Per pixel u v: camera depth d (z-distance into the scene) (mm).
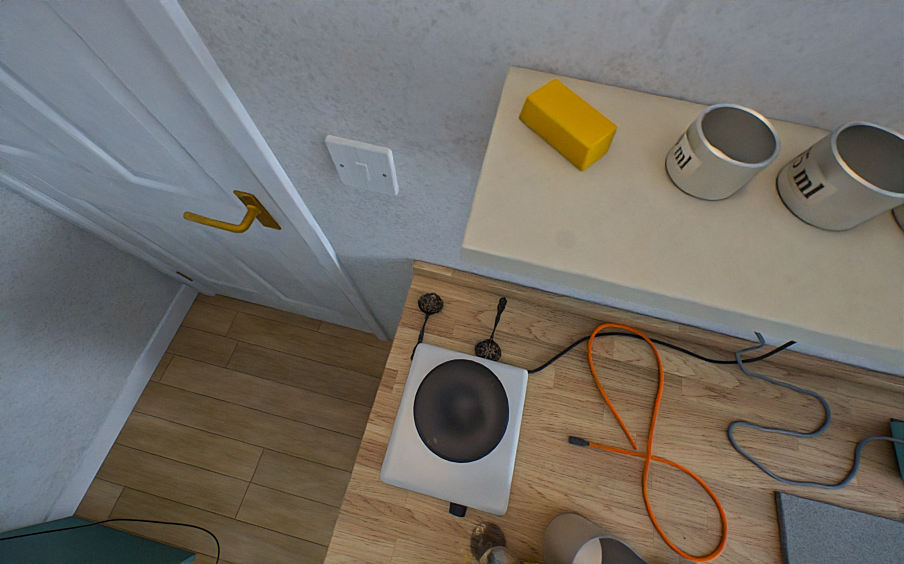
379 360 1552
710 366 687
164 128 530
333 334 1589
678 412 652
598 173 254
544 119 250
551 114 244
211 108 421
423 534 566
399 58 317
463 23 276
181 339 1557
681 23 241
